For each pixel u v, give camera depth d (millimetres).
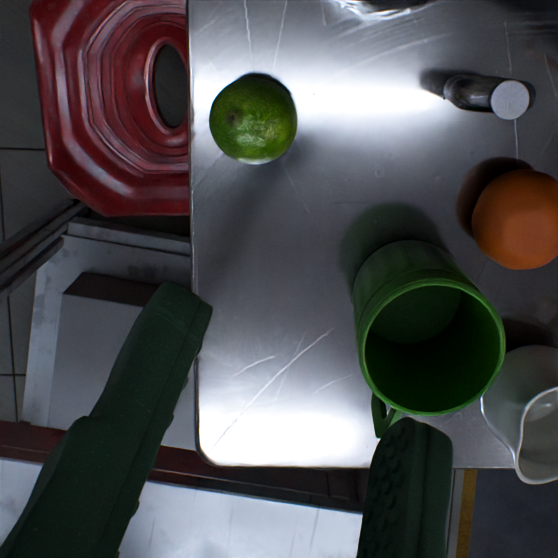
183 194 806
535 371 484
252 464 556
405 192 506
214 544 561
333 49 480
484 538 1456
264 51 479
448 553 1463
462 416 552
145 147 794
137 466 121
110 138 790
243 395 542
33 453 550
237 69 482
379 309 420
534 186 462
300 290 522
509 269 523
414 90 489
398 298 522
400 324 527
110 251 1128
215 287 519
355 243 515
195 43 477
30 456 545
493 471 1418
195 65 480
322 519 559
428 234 515
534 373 482
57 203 1258
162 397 131
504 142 500
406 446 159
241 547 563
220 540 560
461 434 555
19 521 115
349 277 521
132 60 770
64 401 1080
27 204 1257
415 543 142
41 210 1261
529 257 469
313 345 533
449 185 506
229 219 507
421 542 142
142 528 556
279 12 473
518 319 533
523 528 1453
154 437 126
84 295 1045
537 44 484
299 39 478
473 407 550
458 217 512
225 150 447
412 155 500
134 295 1082
